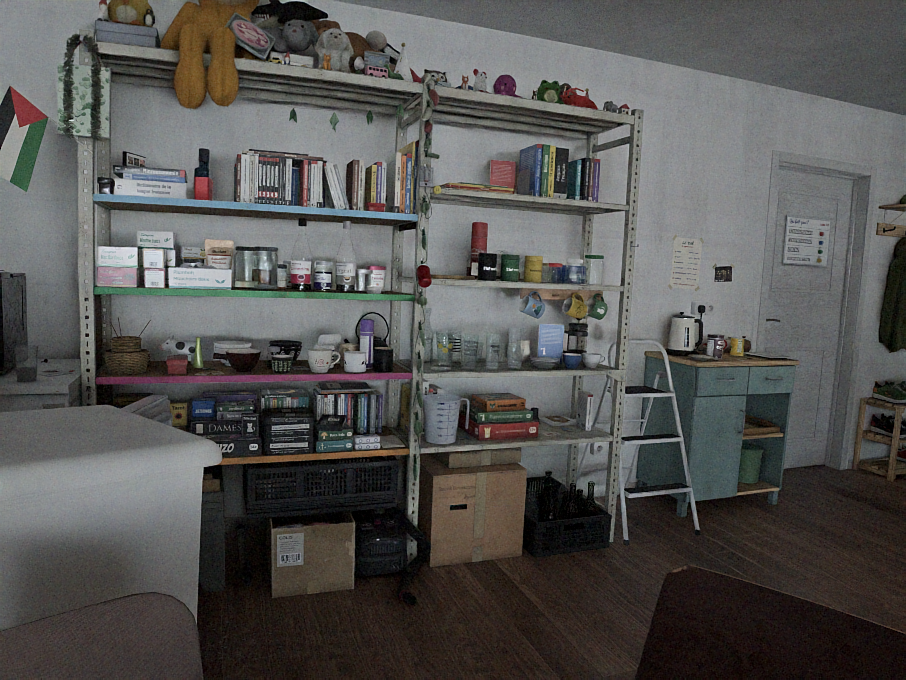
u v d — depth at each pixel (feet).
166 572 4.280
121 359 7.486
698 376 10.941
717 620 3.070
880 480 13.828
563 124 9.894
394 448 8.723
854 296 14.193
